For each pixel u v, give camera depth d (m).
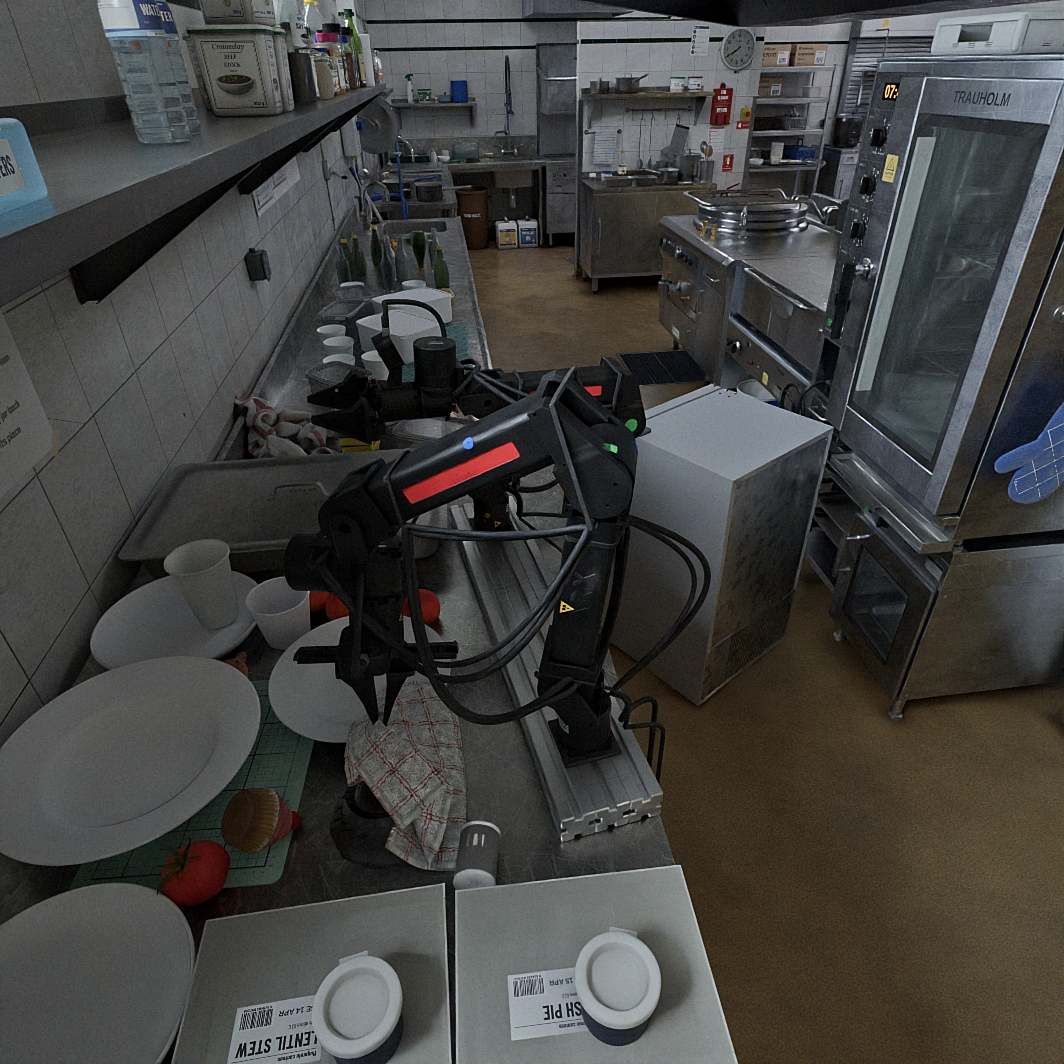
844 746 2.145
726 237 4.069
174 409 1.472
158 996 0.645
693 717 2.249
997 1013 1.541
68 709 0.883
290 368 2.373
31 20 1.063
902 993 1.577
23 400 0.956
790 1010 1.552
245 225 2.125
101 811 0.797
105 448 1.173
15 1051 0.610
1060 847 1.862
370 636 0.678
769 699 2.308
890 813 1.953
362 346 2.502
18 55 1.022
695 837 1.901
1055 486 1.663
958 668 2.114
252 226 2.203
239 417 1.828
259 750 0.881
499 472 0.624
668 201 6.018
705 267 4.043
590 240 6.133
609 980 0.574
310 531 1.182
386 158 7.569
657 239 6.179
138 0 0.797
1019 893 1.761
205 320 1.706
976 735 2.173
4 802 0.771
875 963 1.630
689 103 6.138
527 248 8.002
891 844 1.876
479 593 1.087
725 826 1.927
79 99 1.179
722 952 1.655
